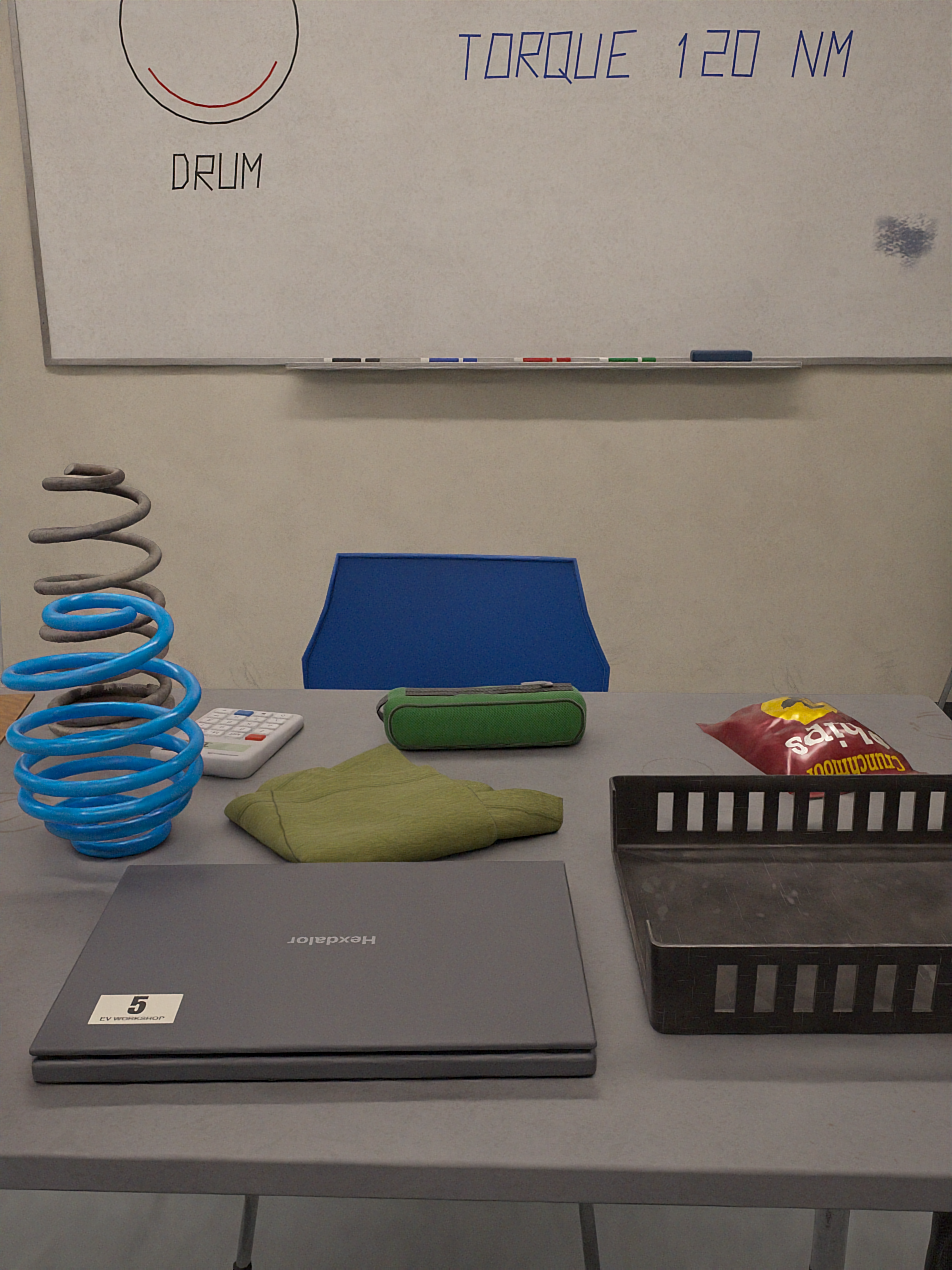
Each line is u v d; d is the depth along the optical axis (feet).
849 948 2.399
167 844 3.295
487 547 10.111
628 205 9.256
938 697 10.342
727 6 8.839
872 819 3.425
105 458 10.013
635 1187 2.123
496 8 8.899
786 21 8.853
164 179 9.325
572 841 3.302
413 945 2.639
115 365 9.792
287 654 10.446
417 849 3.127
